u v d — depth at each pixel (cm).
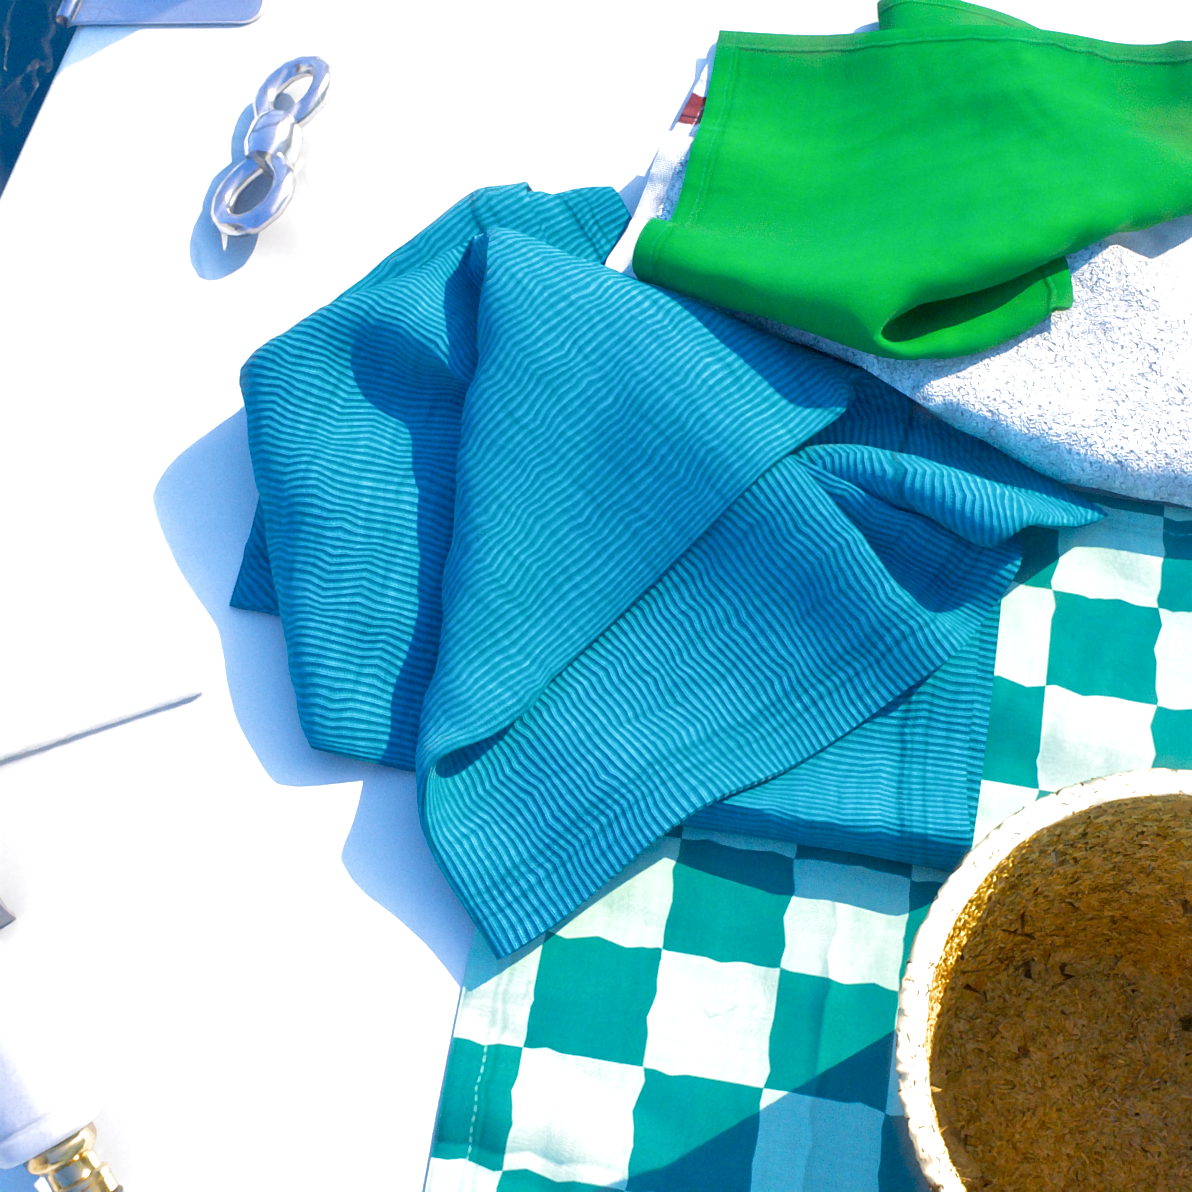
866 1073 41.5
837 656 45.1
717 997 42.5
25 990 39.3
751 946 43.0
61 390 51.6
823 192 51.5
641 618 46.3
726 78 55.5
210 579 48.5
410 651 45.8
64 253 54.0
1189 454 46.6
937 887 43.5
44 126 56.6
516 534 45.3
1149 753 45.0
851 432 49.0
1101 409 47.0
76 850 44.9
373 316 47.2
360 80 56.9
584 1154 40.8
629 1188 40.4
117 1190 39.0
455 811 43.9
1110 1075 41.0
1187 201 50.0
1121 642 46.5
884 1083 41.4
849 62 54.8
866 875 43.7
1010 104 51.6
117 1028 42.7
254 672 47.1
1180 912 39.1
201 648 47.5
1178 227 51.9
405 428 47.6
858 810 42.9
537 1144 41.0
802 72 55.2
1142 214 48.7
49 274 53.7
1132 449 46.7
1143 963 42.0
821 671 45.2
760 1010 42.3
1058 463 47.2
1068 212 47.5
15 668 47.4
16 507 49.8
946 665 45.9
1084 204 47.8
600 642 46.2
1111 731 45.3
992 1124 40.6
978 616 45.7
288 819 45.1
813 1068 41.5
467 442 45.8
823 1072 41.5
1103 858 37.2
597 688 45.6
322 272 53.3
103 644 47.6
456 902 43.9
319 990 43.0
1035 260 47.1
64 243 54.2
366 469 46.7
